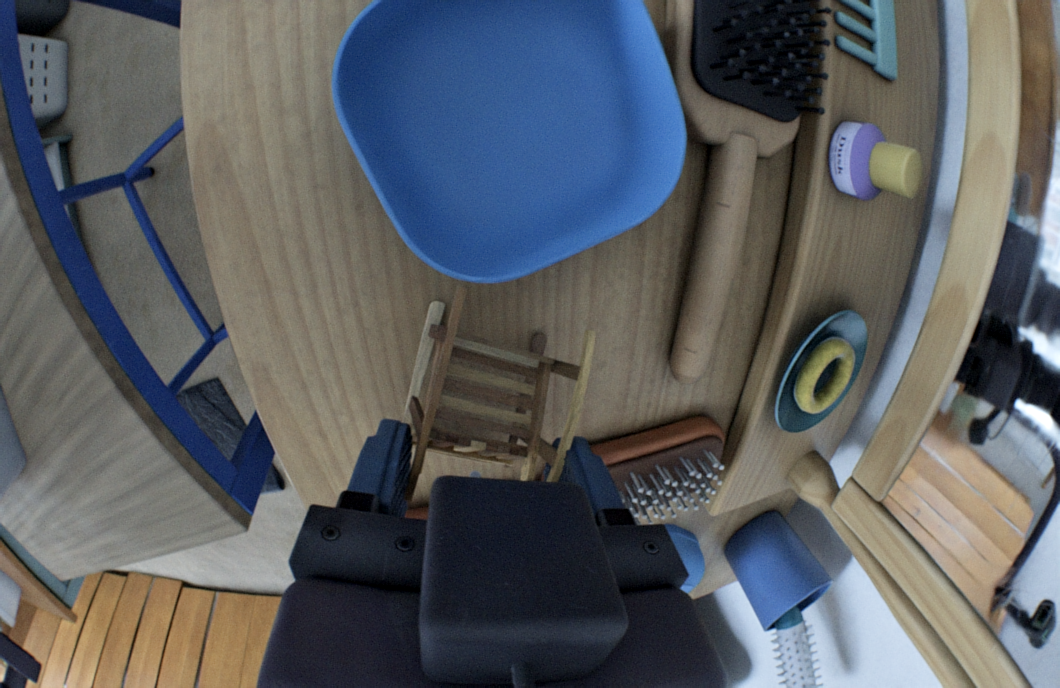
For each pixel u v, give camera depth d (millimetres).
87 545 207
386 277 160
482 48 116
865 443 289
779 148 145
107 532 204
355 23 76
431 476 222
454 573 54
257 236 137
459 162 138
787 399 213
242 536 1374
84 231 643
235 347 158
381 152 114
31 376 124
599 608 52
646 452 224
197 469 205
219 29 87
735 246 160
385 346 176
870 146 122
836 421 261
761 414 226
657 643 65
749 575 316
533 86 128
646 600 75
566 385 208
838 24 107
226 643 1258
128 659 937
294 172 129
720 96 126
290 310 157
